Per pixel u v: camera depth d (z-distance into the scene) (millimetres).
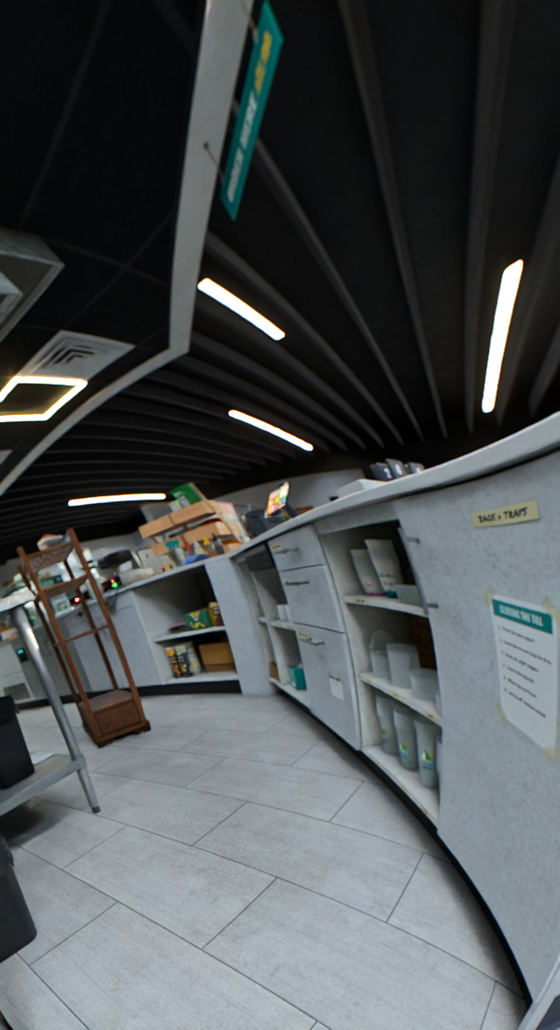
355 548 555
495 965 376
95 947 989
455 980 434
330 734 1288
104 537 7687
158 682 2624
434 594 275
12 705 1362
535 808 204
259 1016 641
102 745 2231
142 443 3319
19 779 1497
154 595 2309
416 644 604
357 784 982
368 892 697
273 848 964
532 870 233
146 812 1416
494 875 357
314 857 863
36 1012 902
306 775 1149
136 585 2149
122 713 2137
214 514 1628
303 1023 582
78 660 3237
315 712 1234
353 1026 521
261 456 3491
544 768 160
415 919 577
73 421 1810
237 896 898
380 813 843
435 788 639
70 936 1065
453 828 493
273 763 1305
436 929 528
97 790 1759
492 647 189
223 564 1543
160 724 2181
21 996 964
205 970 782
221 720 1863
